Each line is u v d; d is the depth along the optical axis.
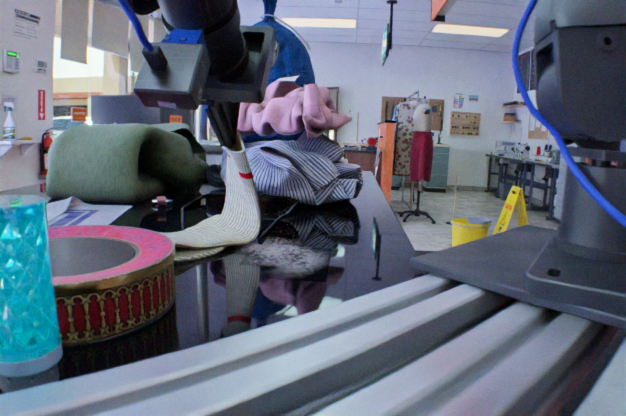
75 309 0.223
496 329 0.184
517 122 7.786
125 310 0.245
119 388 0.129
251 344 0.166
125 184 0.668
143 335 0.248
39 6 2.941
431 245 4.123
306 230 0.545
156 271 0.265
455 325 0.215
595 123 0.230
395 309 0.218
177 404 0.124
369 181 1.128
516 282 0.229
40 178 3.150
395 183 8.071
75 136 0.697
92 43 3.740
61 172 0.672
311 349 0.164
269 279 0.360
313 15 6.381
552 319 0.210
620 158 0.228
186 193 0.803
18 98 2.851
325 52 8.388
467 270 0.250
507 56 8.127
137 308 0.252
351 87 8.454
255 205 0.452
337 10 6.050
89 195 0.673
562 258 0.242
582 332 0.181
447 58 8.229
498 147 8.409
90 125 0.727
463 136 8.432
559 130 0.272
